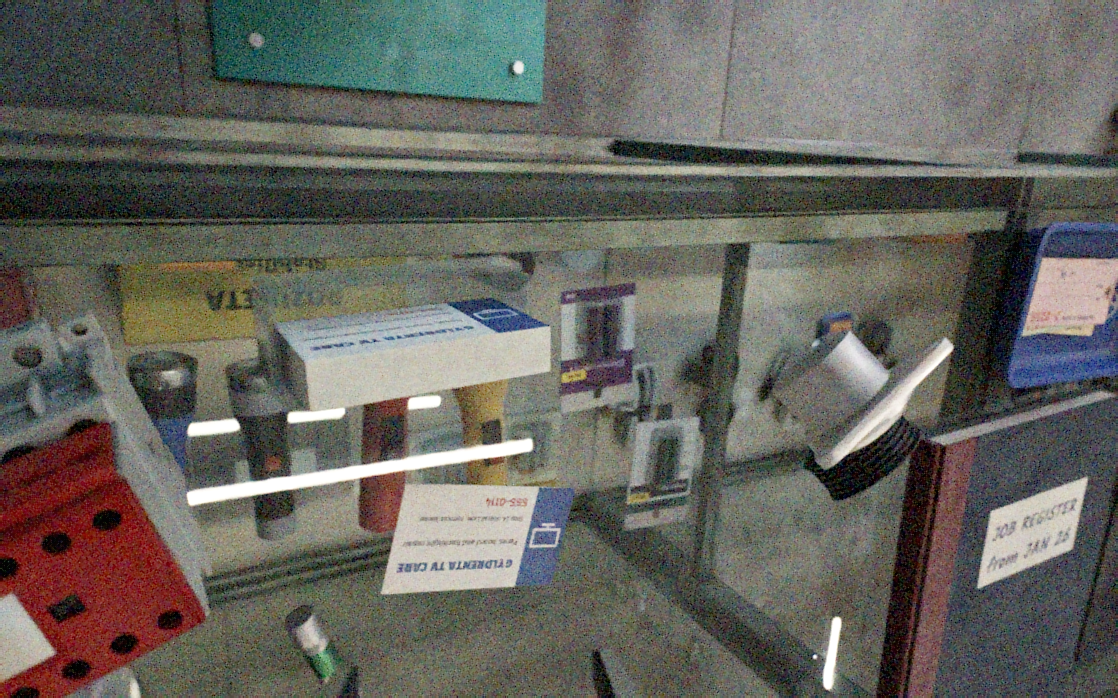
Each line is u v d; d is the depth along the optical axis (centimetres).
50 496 17.8
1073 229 50.9
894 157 116.4
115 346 73.5
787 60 155.1
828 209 44.3
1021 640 62.5
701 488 84.1
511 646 161.8
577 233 37.5
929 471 51.5
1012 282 51.8
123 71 103.6
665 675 187.1
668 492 79.0
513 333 29.1
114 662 18.8
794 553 198.5
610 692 20.1
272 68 110.5
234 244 30.3
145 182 27.9
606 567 168.8
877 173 45.4
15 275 40.3
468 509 36.8
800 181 42.8
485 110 128.1
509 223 35.6
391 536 92.8
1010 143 194.9
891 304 125.2
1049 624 64.0
